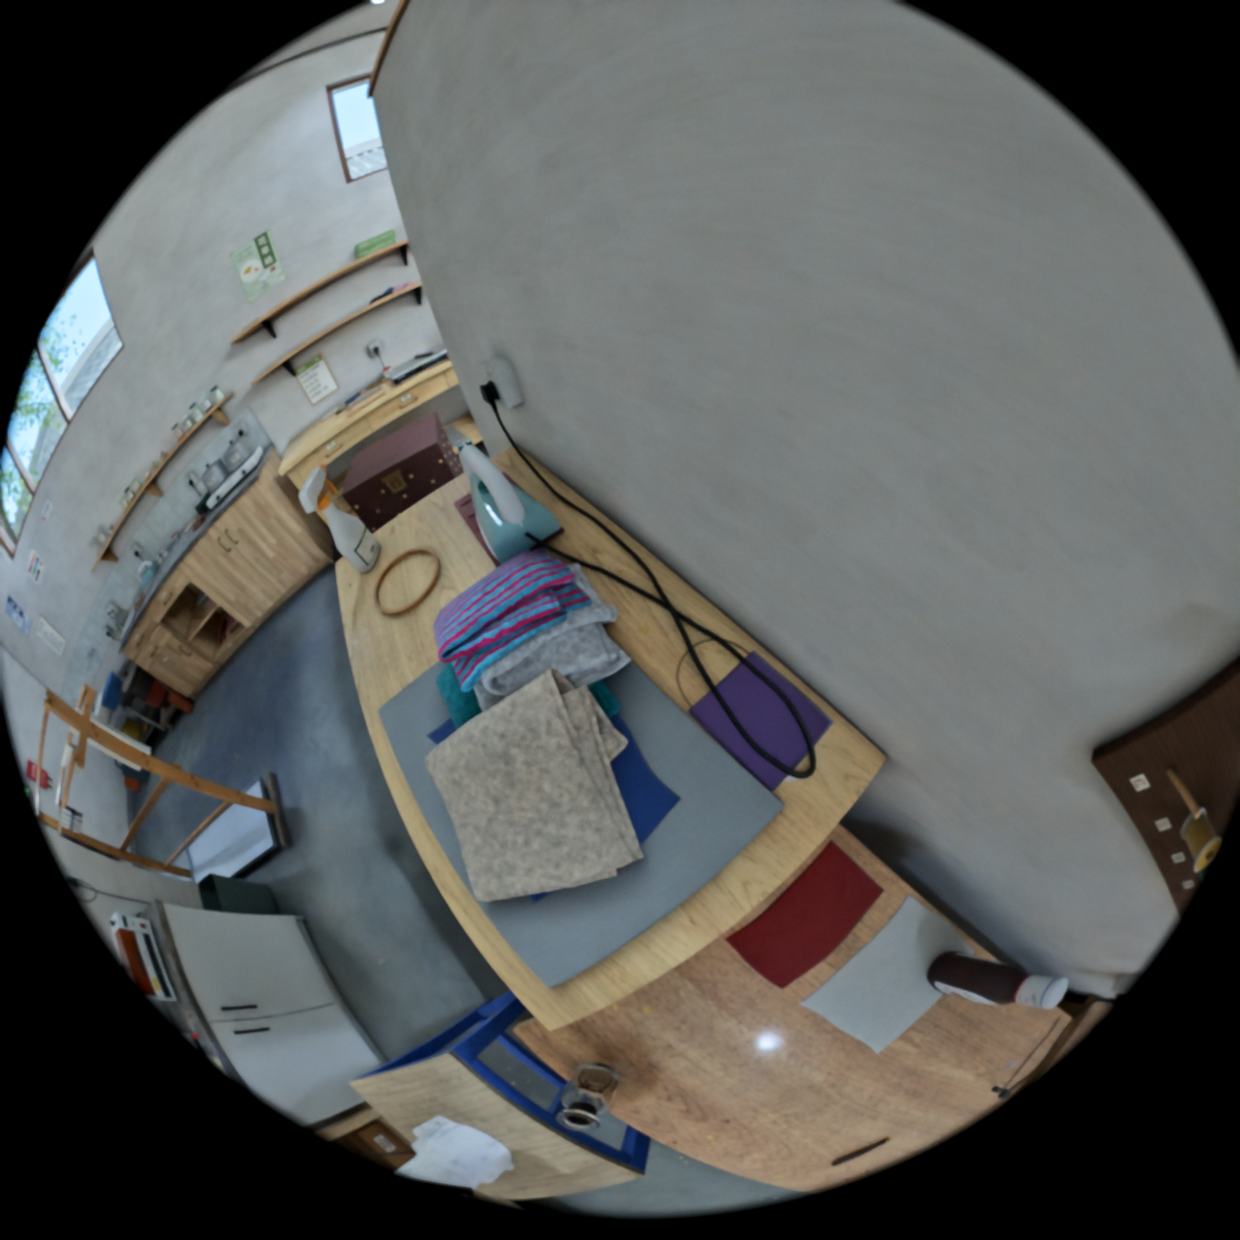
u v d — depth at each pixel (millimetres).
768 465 274
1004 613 156
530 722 345
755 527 335
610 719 402
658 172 145
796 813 322
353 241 1141
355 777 1137
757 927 314
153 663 980
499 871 285
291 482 1760
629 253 223
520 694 361
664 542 512
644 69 67
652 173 148
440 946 732
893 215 83
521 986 219
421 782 367
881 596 249
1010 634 156
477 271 420
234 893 491
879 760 337
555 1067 175
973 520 152
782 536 311
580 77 84
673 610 481
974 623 181
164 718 1112
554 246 272
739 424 271
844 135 60
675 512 439
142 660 886
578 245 251
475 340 616
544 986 220
